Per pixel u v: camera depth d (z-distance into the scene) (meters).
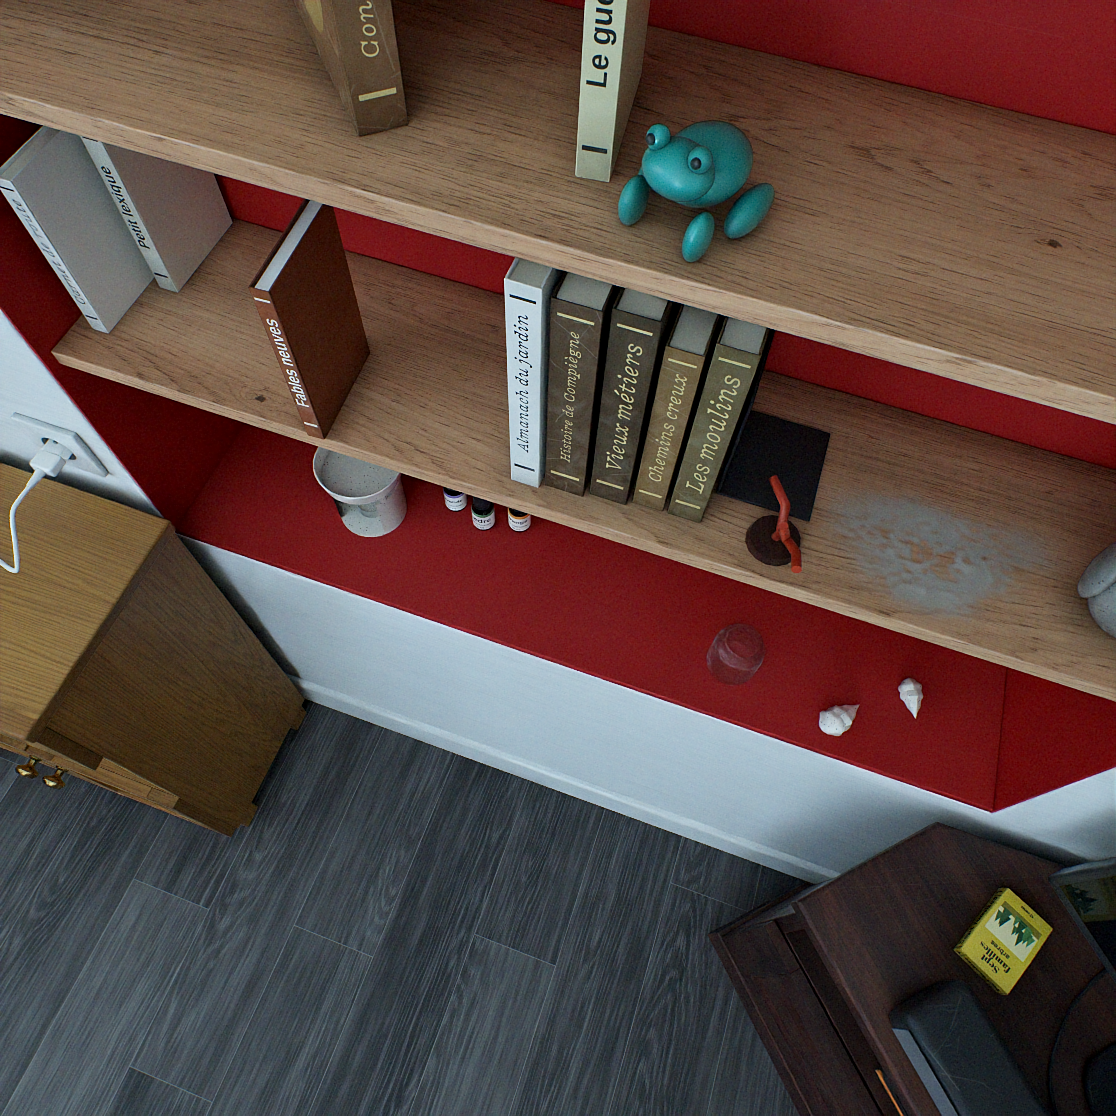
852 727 0.973
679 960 1.439
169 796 1.219
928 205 0.486
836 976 0.884
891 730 0.973
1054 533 0.723
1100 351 0.437
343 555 1.057
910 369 0.740
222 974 1.406
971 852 0.942
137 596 0.963
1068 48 0.493
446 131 0.503
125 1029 1.365
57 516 0.970
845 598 0.687
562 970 1.426
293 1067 1.348
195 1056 1.350
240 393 0.765
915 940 0.897
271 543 1.061
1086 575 0.658
